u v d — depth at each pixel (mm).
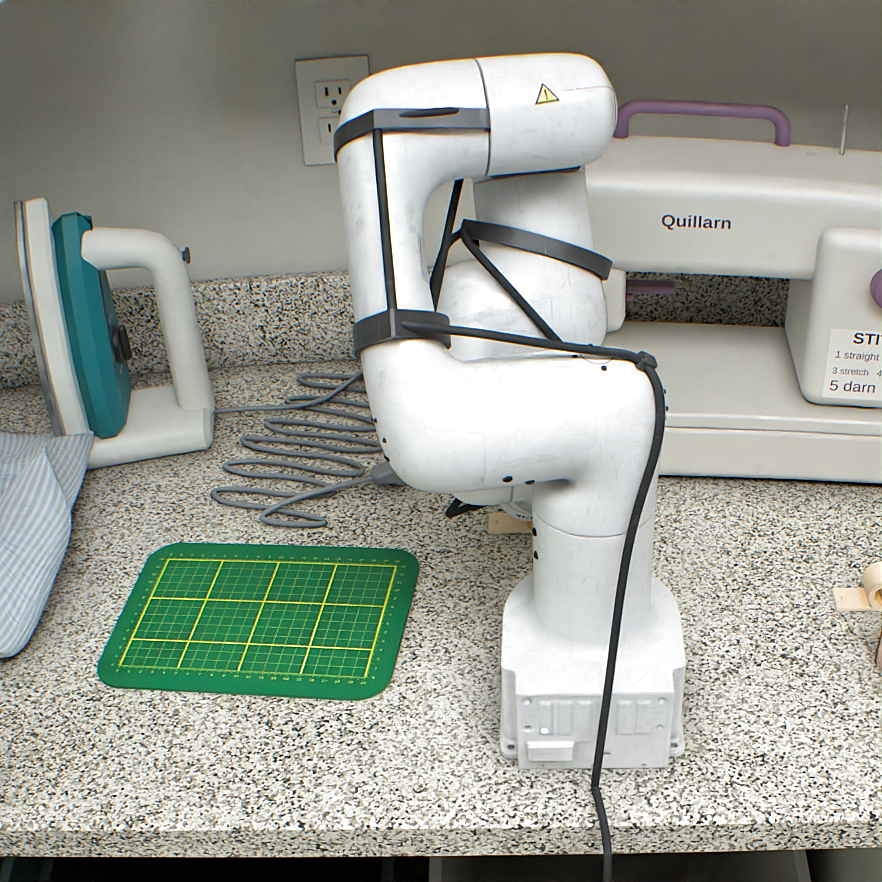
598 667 853
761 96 1077
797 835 879
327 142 1094
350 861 1717
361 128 672
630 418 734
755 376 1111
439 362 709
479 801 873
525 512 945
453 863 1356
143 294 1188
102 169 1098
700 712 931
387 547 1056
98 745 903
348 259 713
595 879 1757
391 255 681
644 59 1049
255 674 950
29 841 862
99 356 1055
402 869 1447
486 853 883
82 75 1021
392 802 871
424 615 999
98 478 1132
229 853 877
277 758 897
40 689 942
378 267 689
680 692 872
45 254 981
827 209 944
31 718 921
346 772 889
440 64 687
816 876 1309
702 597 1017
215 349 1244
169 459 1150
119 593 1018
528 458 731
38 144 1069
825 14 1011
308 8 994
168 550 1052
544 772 891
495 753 902
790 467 1104
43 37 988
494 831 866
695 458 1099
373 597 1009
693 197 942
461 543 1060
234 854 878
